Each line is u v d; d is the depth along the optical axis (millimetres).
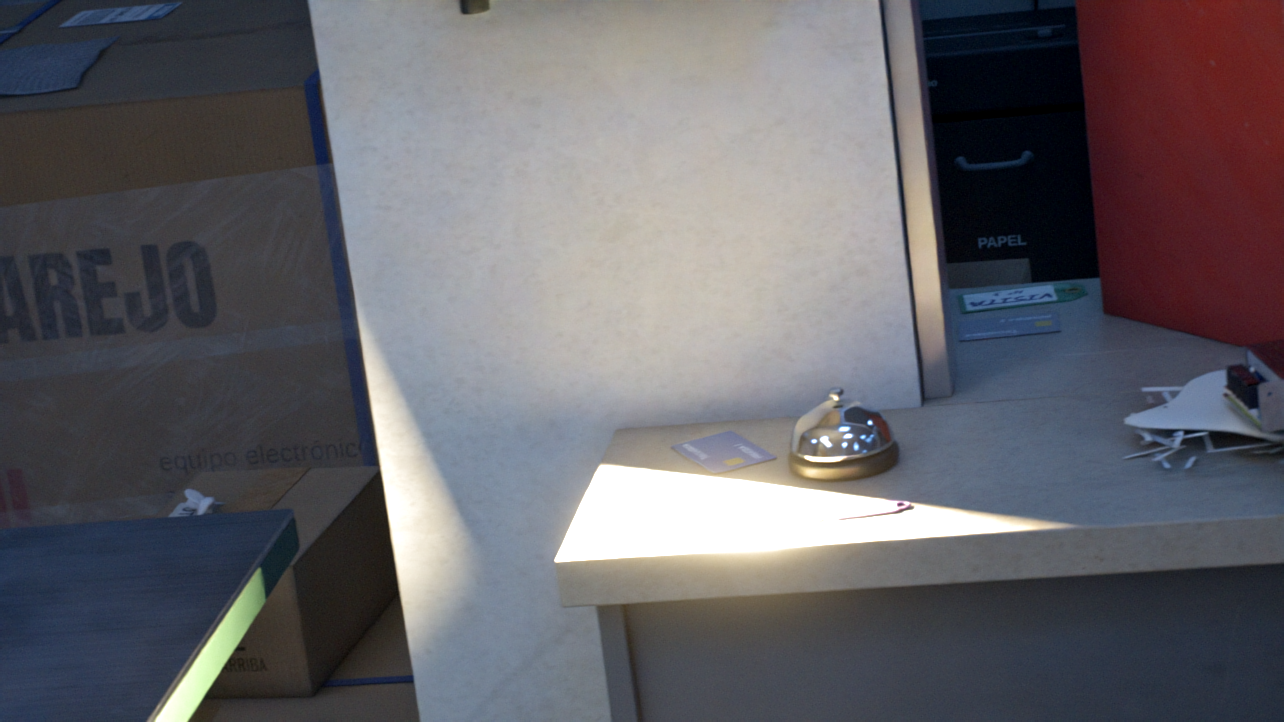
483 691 2930
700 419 2824
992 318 2983
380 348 2848
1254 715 2555
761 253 2773
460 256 2812
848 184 2744
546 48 2747
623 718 2621
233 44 4552
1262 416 2519
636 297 2800
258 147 4295
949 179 5795
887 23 2714
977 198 5798
